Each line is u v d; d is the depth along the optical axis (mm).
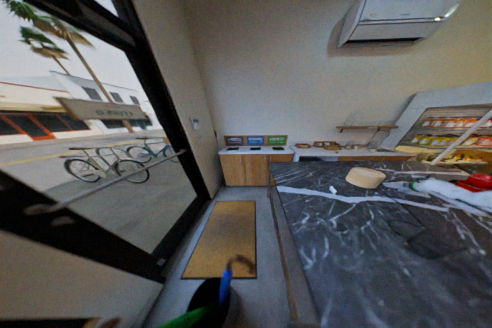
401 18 954
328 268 398
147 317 684
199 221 1326
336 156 1487
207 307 540
